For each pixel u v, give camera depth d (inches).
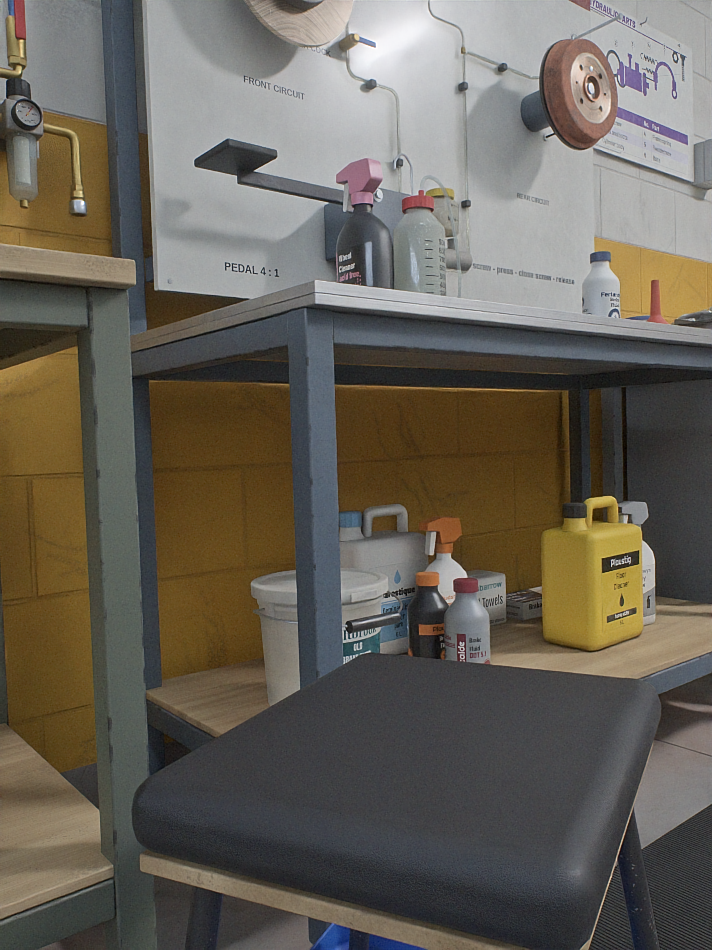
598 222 89.24
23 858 31.70
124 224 51.67
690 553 81.46
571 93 67.08
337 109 59.82
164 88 51.14
